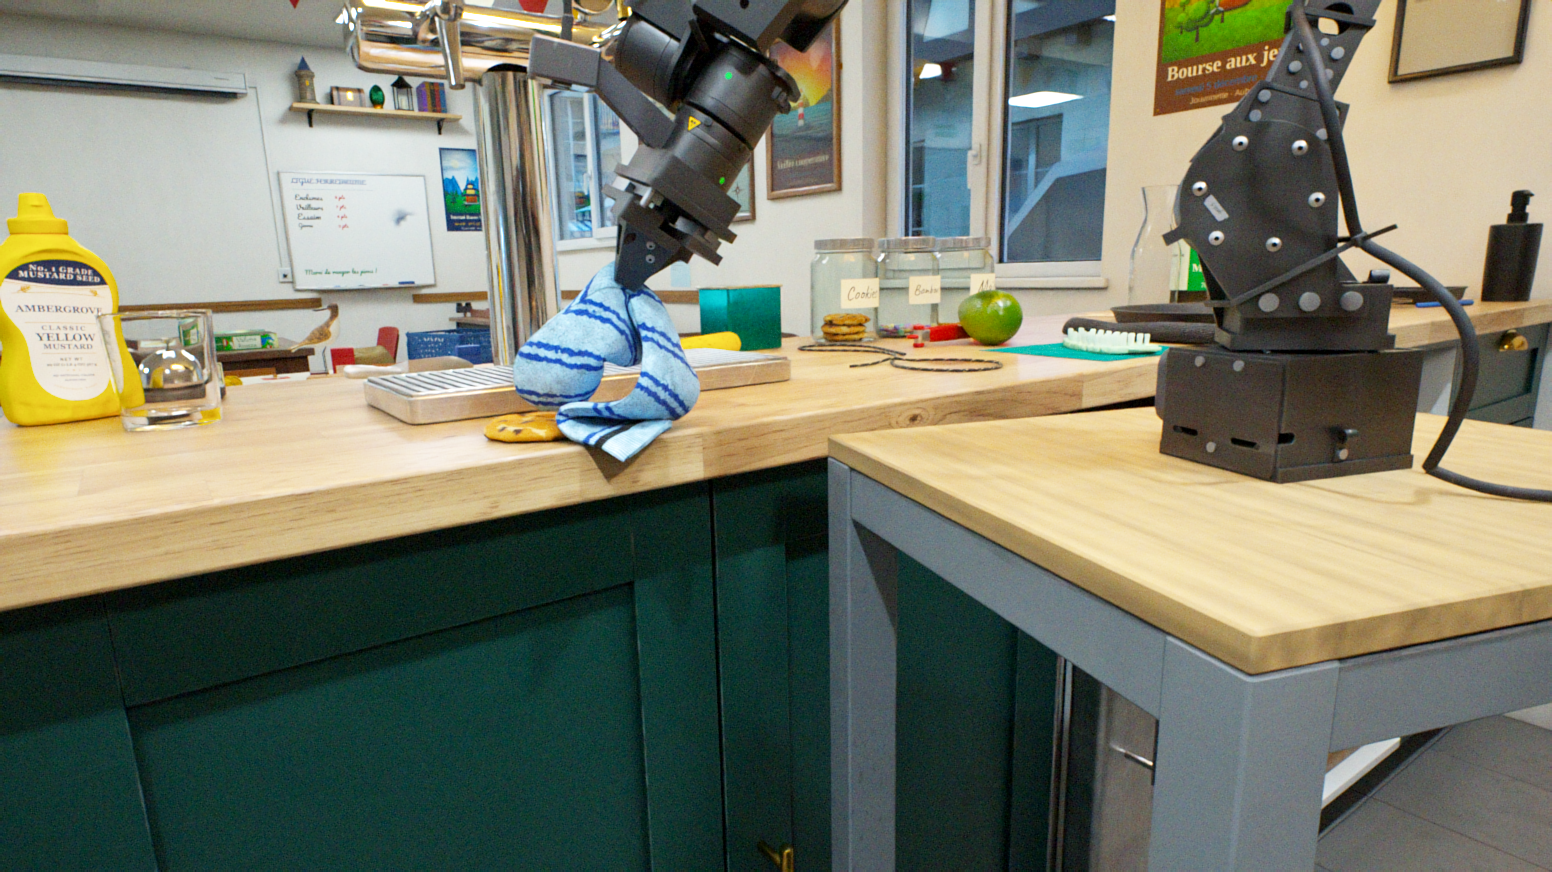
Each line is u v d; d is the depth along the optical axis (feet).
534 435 1.952
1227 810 0.991
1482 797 5.693
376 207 20.333
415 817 1.970
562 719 2.145
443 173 21.090
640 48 1.898
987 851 3.272
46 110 16.783
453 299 21.669
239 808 1.755
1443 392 5.230
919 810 3.001
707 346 3.476
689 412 2.328
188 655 1.637
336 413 2.504
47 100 16.768
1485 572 1.084
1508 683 1.076
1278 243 1.516
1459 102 6.370
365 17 2.601
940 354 3.615
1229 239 1.545
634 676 2.245
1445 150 6.478
